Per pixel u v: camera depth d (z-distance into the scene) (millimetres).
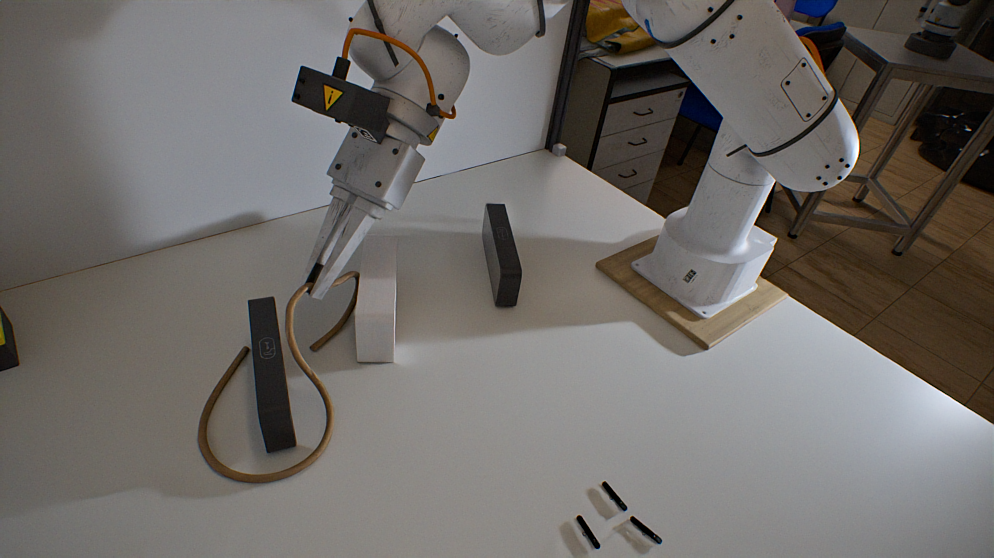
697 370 650
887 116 3711
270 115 697
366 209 535
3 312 570
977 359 1940
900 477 566
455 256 767
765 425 598
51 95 550
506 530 477
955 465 585
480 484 507
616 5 1874
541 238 825
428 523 474
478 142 945
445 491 498
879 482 558
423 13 470
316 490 485
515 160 1009
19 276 627
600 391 609
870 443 595
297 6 643
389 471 507
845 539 506
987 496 560
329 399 532
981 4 3367
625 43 1741
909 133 3630
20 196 583
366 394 570
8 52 512
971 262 2447
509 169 980
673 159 2919
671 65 1809
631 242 844
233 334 613
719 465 552
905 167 3186
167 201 680
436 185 909
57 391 532
